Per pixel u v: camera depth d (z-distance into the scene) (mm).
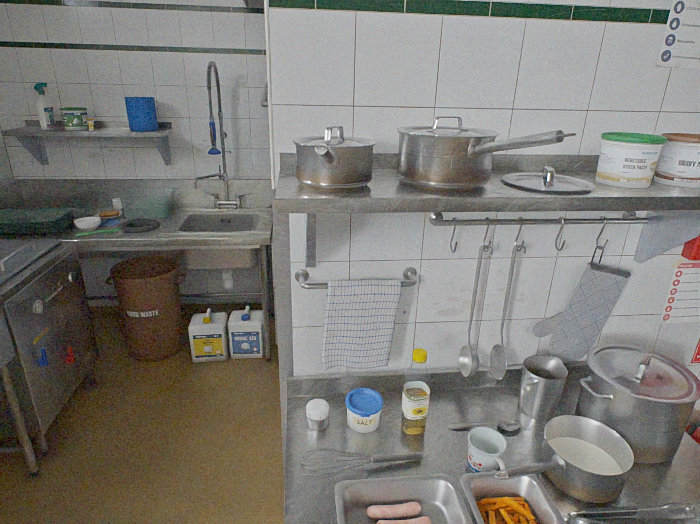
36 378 2078
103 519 1906
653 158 972
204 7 2813
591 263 1238
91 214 3001
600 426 1106
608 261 1319
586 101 1136
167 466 2172
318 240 1196
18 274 2034
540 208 905
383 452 1134
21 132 2708
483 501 980
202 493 2036
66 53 2823
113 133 2766
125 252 3336
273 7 985
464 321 1342
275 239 1179
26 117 2931
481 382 1383
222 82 2982
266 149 3173
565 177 1061
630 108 1156
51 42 2792
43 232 2602
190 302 3476
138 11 2782
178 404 2585
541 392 1218
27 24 2744
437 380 1361
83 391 2672
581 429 1135
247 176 3228
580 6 1052
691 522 971
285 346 1303
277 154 1101
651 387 1080
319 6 993
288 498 1003
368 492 971
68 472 2126
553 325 1308
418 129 1025
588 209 918
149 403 2587
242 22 2866
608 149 1003
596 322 1313
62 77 2869
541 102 1125
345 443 1159
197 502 1992
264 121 3102
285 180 987
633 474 1087
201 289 3511
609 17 1068
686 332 1450
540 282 1320
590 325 1315
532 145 746
